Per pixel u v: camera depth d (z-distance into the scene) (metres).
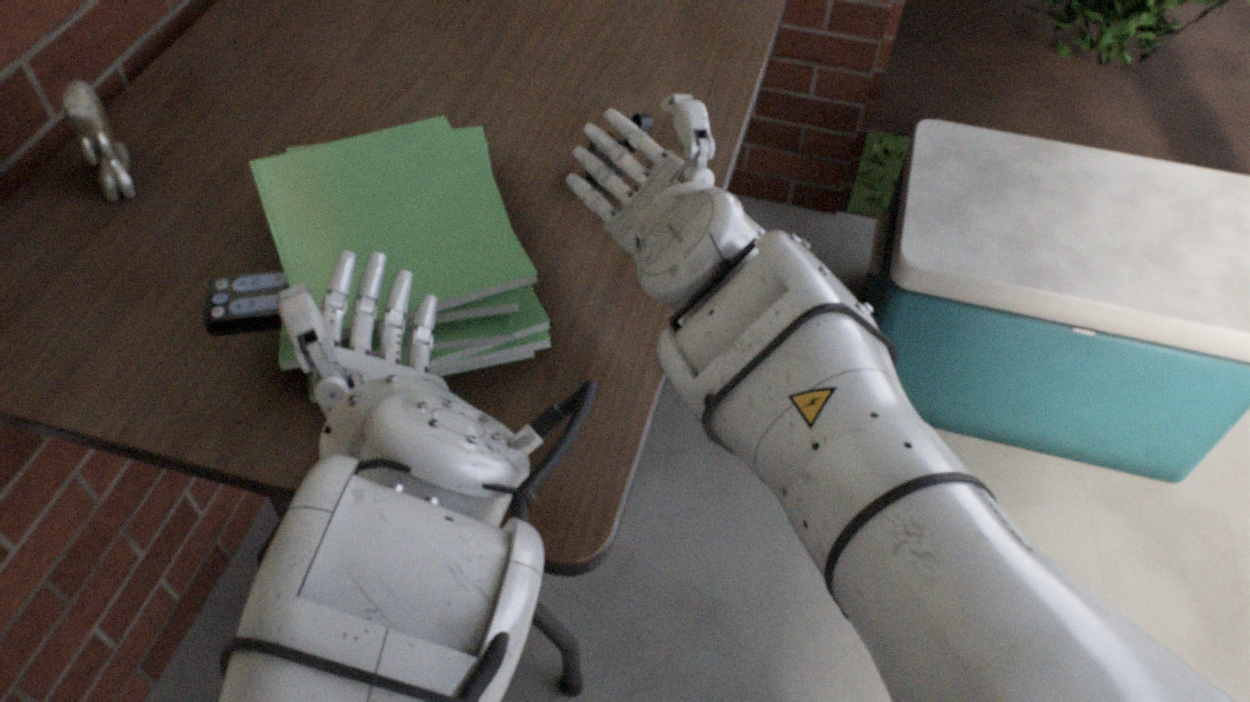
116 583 1.161
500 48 0.994
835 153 1.818
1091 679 0.309
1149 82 2.255
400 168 0.778
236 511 1.400
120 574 1.165
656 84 0.959
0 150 0.855
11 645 1.010
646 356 0.732
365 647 0.317
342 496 0.347
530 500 0.404
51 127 0.905
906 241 1.367
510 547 0.364
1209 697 0.308
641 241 0.592
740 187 1.946
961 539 0.362
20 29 0.847
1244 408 1.370
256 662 0.310
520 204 0.840
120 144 0.853
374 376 0.533
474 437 0.413
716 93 0.951
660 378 0.719
